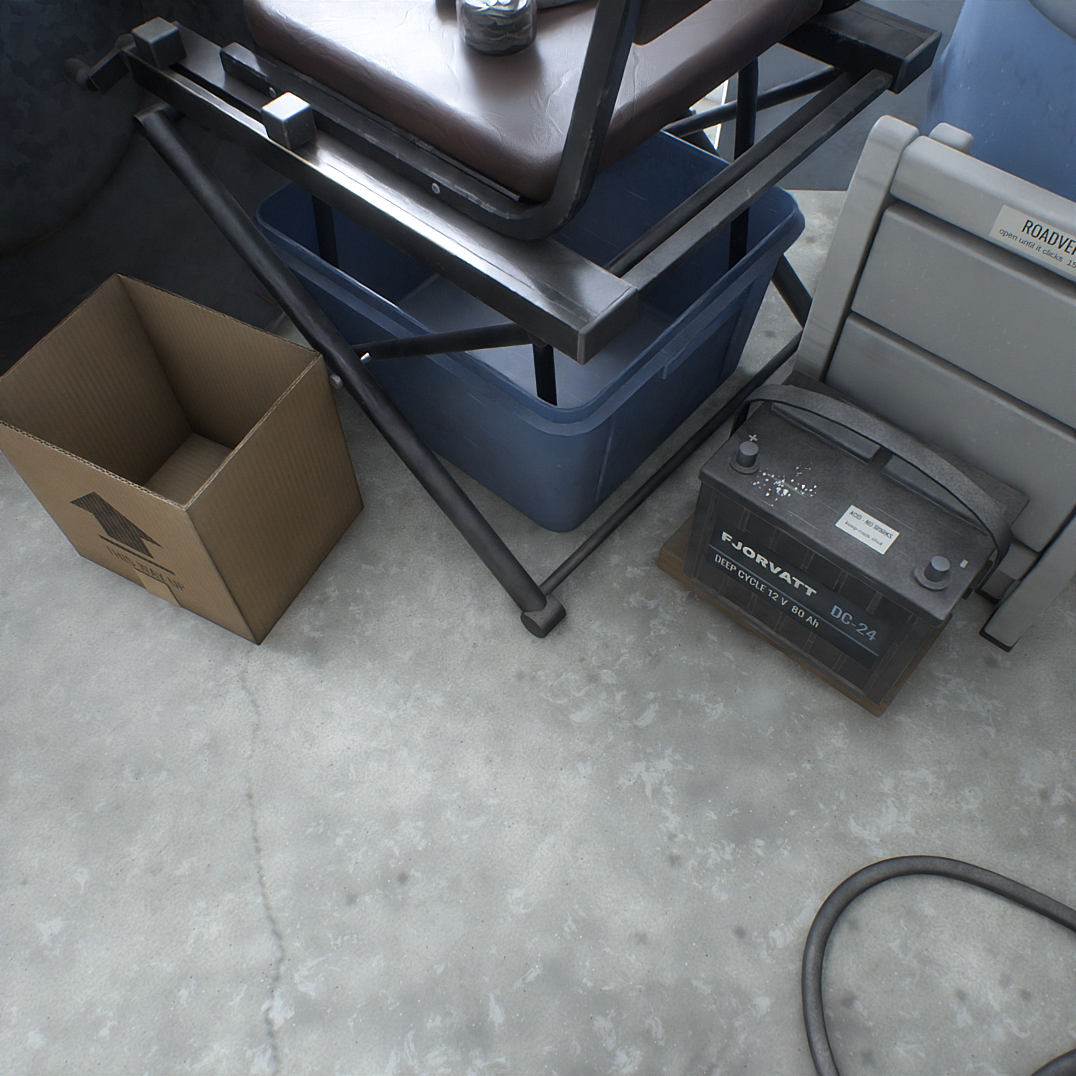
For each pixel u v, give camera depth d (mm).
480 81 798
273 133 847
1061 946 918
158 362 1157
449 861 967
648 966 912
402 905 944
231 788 1010
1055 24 775
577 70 805
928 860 945
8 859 972
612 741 1034
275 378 1054
